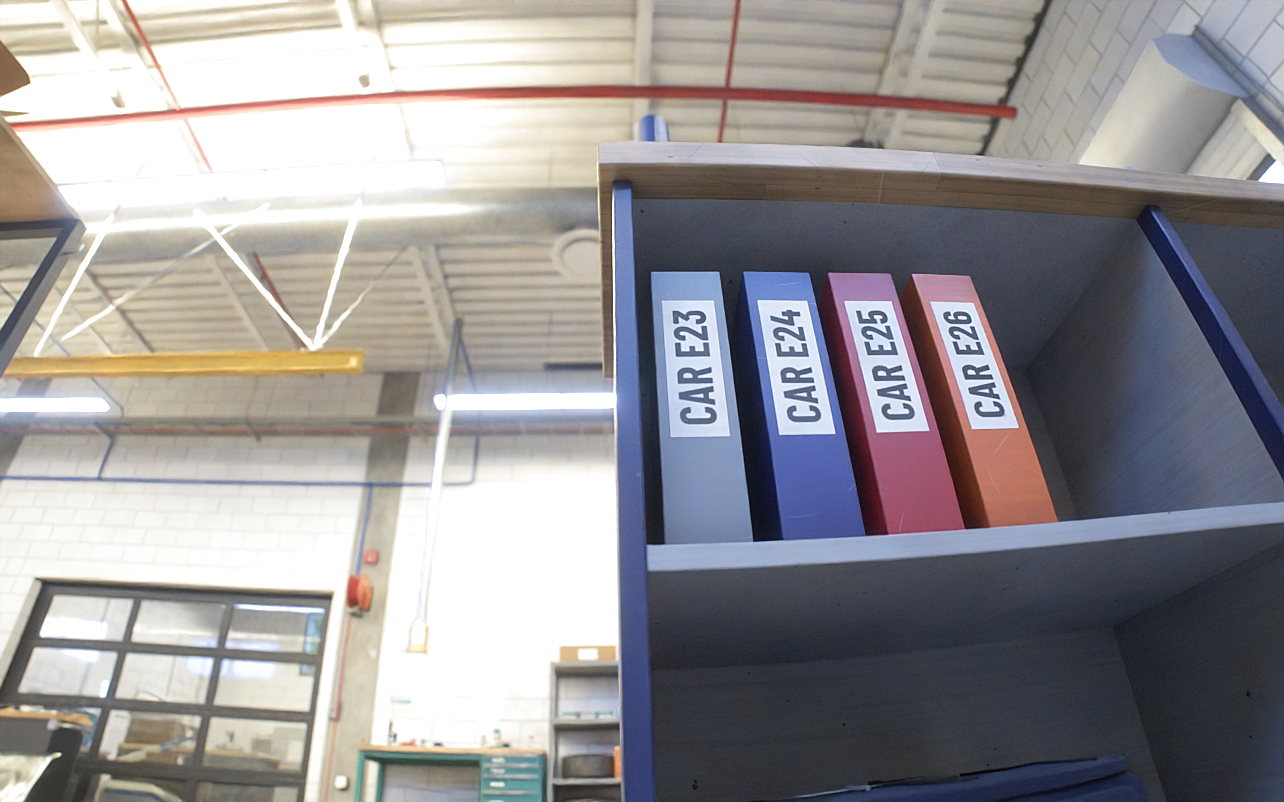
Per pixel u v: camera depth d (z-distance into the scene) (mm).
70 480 6994
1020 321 924
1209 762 626
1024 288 866
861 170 708
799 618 613
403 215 4923
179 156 5312
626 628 459
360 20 4556
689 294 686
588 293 7030
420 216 4931
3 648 5921
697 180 715
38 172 1343
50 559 6465
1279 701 554
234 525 6828
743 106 5320
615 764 5378
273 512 6938
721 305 680
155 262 6305
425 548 5234
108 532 6682
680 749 721
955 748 720
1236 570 610
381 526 6926
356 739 5747
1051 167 732
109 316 6911
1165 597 695
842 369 671
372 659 6167
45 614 6290
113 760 5581
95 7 4201
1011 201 742
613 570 6766
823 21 4718
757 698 754
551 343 7743
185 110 4323
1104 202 741
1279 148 2713
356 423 7037
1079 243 797
